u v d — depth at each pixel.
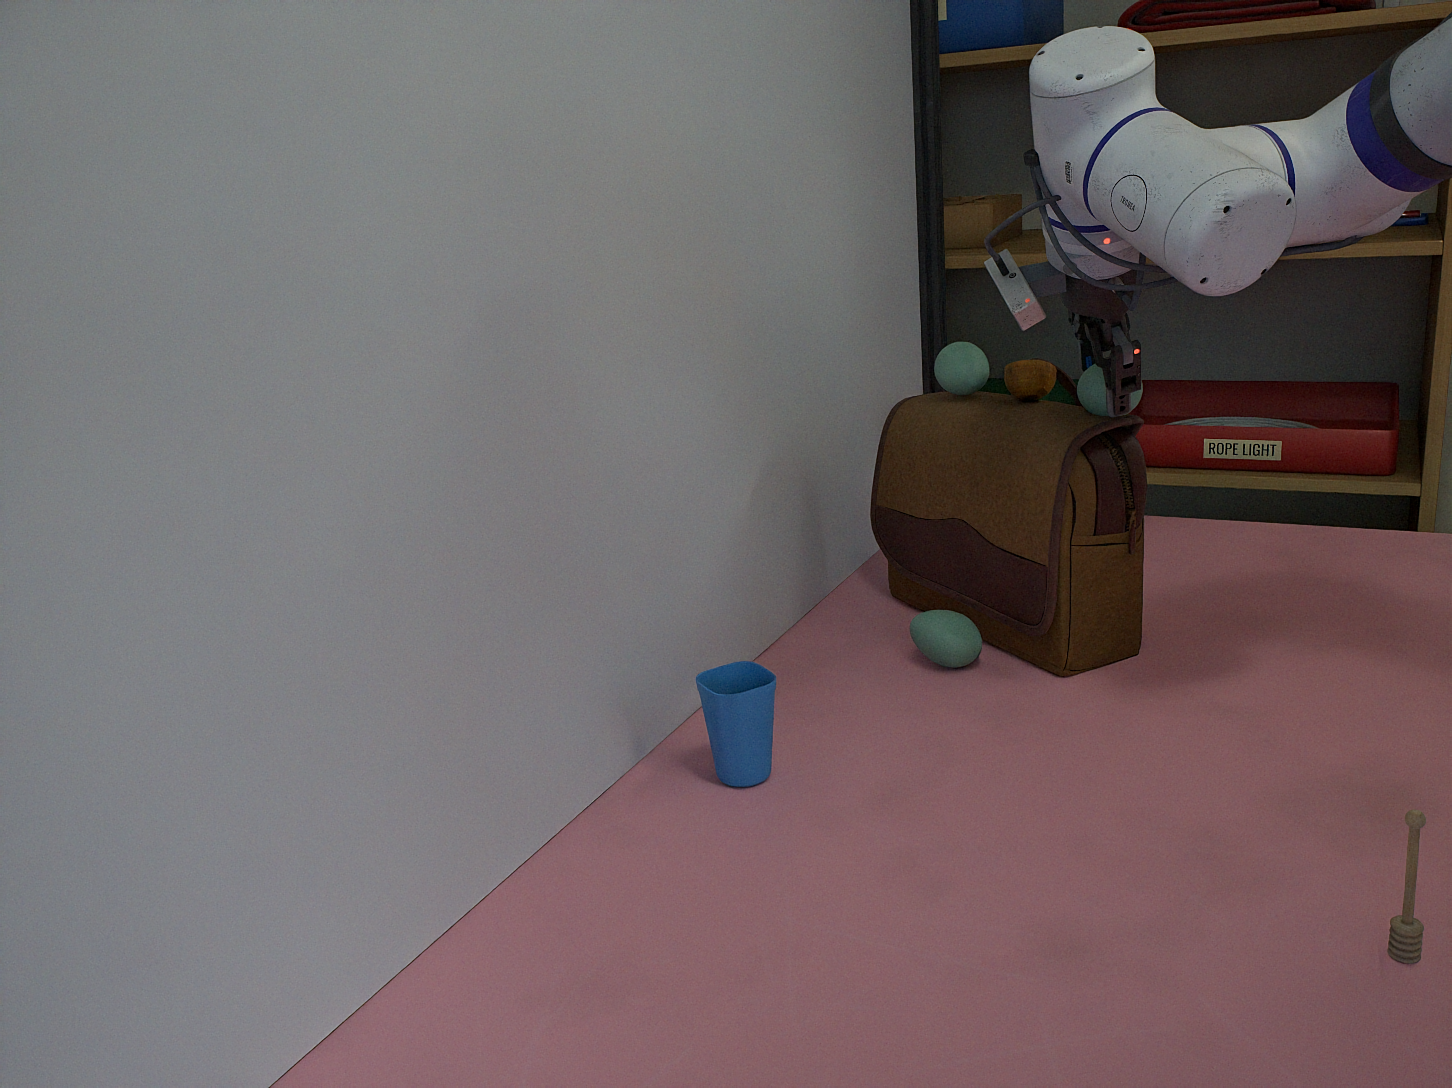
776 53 1.375
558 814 1.113
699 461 1.291
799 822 1.099
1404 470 1.901
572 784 1.129
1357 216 1.017
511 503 1.020
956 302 2.454
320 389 0.831
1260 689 1.268
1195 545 1.680
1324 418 2.199
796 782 1.166
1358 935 0.894
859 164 1.602
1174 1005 0.841
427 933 0.968
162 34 0.708
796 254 1.458
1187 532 1.732
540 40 1.009
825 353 1.552
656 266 1.189
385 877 0.921
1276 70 2.098
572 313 1.075
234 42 0.751
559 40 1.031
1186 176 0.956
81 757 0.697
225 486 0.769
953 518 1.412
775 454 1.448
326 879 0.869
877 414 1.722
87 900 0.707
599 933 0.969
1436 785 1.072
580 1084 0.816
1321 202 1.006
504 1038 0.864
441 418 0.938
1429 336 1.947
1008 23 1.926
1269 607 1.463
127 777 0.723
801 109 1.441
